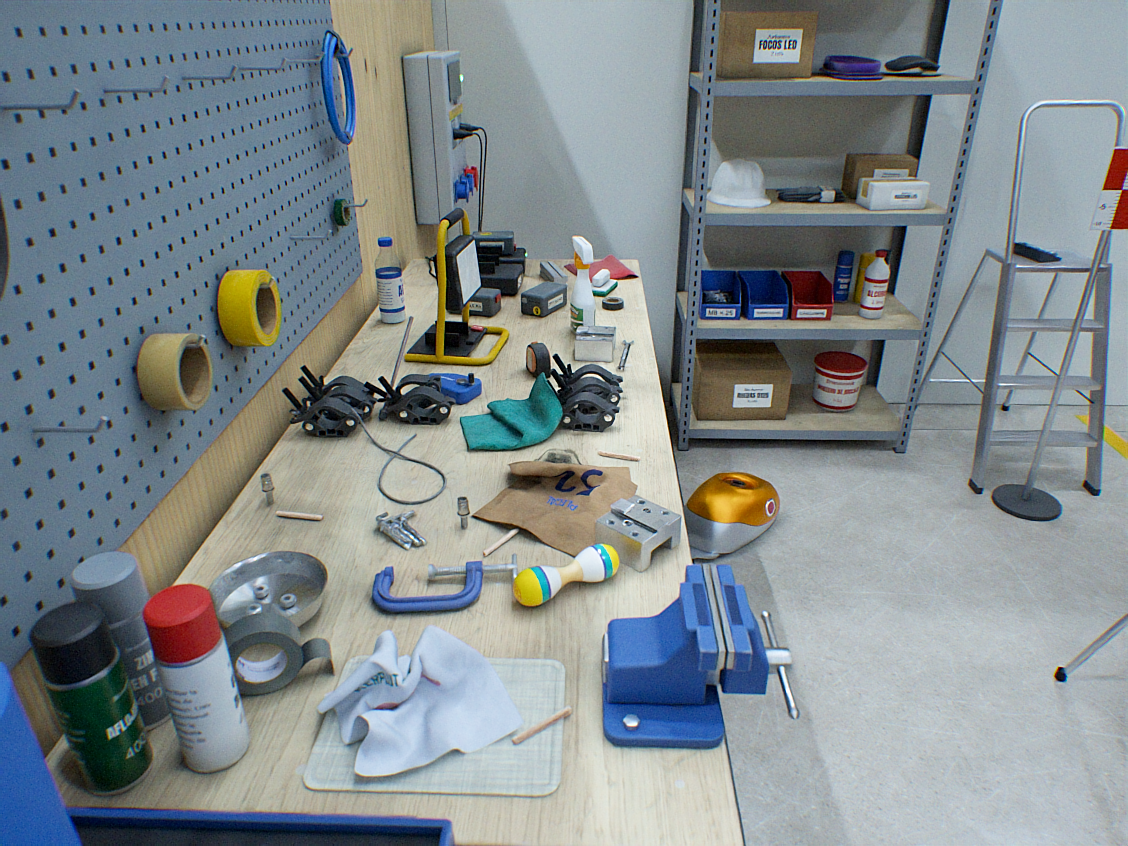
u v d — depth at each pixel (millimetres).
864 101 3029
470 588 1055
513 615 1039
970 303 3371
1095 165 3103
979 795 1801
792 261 3317
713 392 3180
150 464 1040
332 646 990
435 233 3039
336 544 1181
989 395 2865
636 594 1075
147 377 993
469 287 1785
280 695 920
